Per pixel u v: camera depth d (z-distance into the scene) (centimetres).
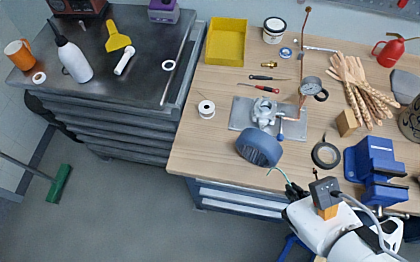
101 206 159.6
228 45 100.4
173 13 95.1
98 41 96.4
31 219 154.9
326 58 97.4
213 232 151.9
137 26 99.9
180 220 155.4
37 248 146.4
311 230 38.9
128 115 98.0
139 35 97.3
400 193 59.5
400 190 59.9
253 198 95.7
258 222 154.3
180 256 145.6
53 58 92.8
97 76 87.8
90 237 150.4
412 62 97.2
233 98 88.7
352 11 90.2
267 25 96.0
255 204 94.8
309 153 78.6
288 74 93.6
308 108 86.4
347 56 94.9
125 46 94.6
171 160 77.9
